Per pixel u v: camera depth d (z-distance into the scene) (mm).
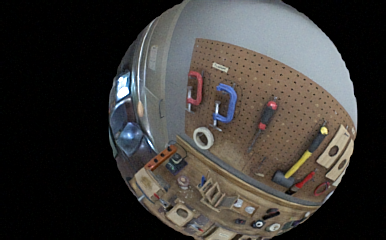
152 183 441
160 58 683
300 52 310
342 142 292
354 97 208
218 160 747
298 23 247
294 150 441
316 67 301
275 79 375
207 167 790
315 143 331
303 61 319
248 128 507
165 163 702
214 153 690
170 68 629
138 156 1382
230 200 539
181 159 703
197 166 773
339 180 319
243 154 583
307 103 350
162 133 1101
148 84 904
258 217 547
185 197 566
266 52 371
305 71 331
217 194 584
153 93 900
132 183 422
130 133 1141
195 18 412
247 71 410
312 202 524
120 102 1111
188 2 348
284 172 509
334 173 339
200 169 762
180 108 720
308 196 492
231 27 378
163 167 672
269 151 503
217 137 619
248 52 377
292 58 336
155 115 1034
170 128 898
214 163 753
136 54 977
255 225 462
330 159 344
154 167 618
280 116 419
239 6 308
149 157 1478
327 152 347
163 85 760
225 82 470
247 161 591
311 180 446
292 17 243
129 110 1357
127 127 1178
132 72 1102
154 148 1537
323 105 319
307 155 362
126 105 1253
